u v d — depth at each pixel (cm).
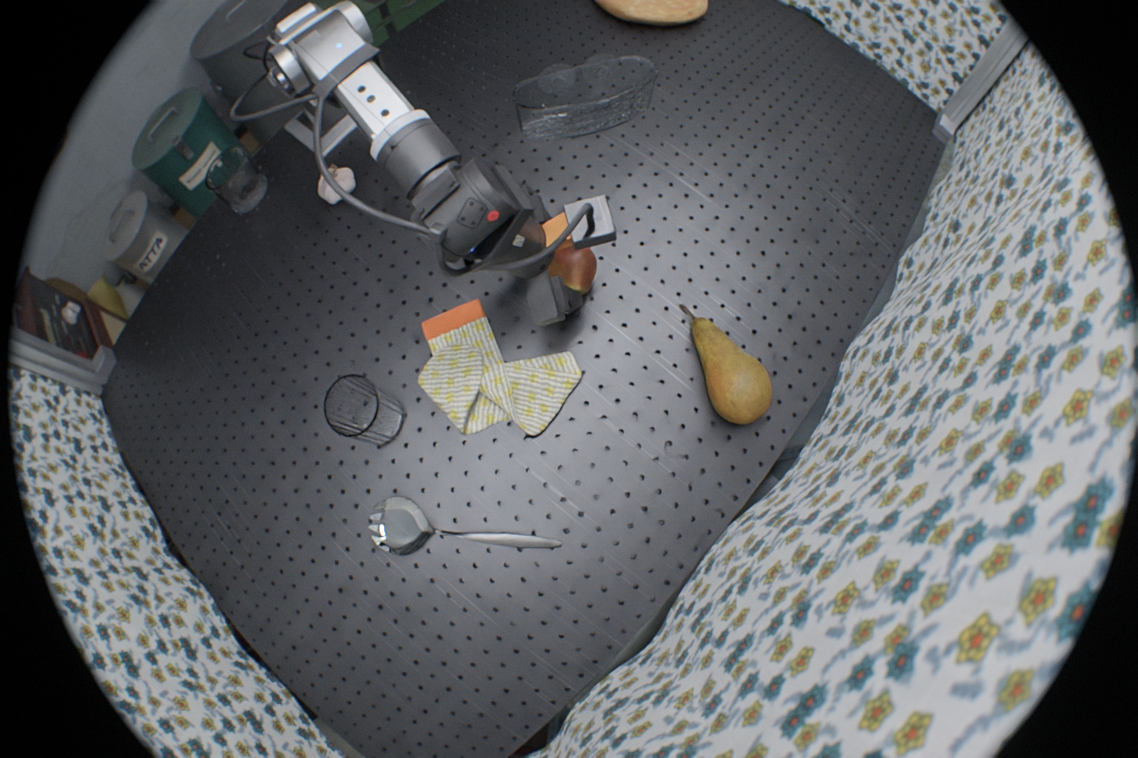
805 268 64.5
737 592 41.2
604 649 54.5
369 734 51.3
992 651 11.7
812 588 29.8
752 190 67.1
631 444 59.8
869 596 23.0
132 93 94.6
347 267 65.1
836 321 62.9
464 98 71.2
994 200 40.0
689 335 62.5
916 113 72.2
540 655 54.4
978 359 29.3
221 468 59.1
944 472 25.3
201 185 114.9
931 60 63.6
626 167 67.8
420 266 64.8
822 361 61.7
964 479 22.5
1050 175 26.7
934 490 24.9
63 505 37.0
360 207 36.2
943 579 17.9
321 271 65.0
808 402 60.6
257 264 65.6
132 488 56.6
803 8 77.5
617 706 42.8
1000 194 38.7
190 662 41.4
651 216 66.1
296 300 64.2
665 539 57.3
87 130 85.4
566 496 58.5
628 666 52.2
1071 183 21.3
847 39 75.2
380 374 61.8
